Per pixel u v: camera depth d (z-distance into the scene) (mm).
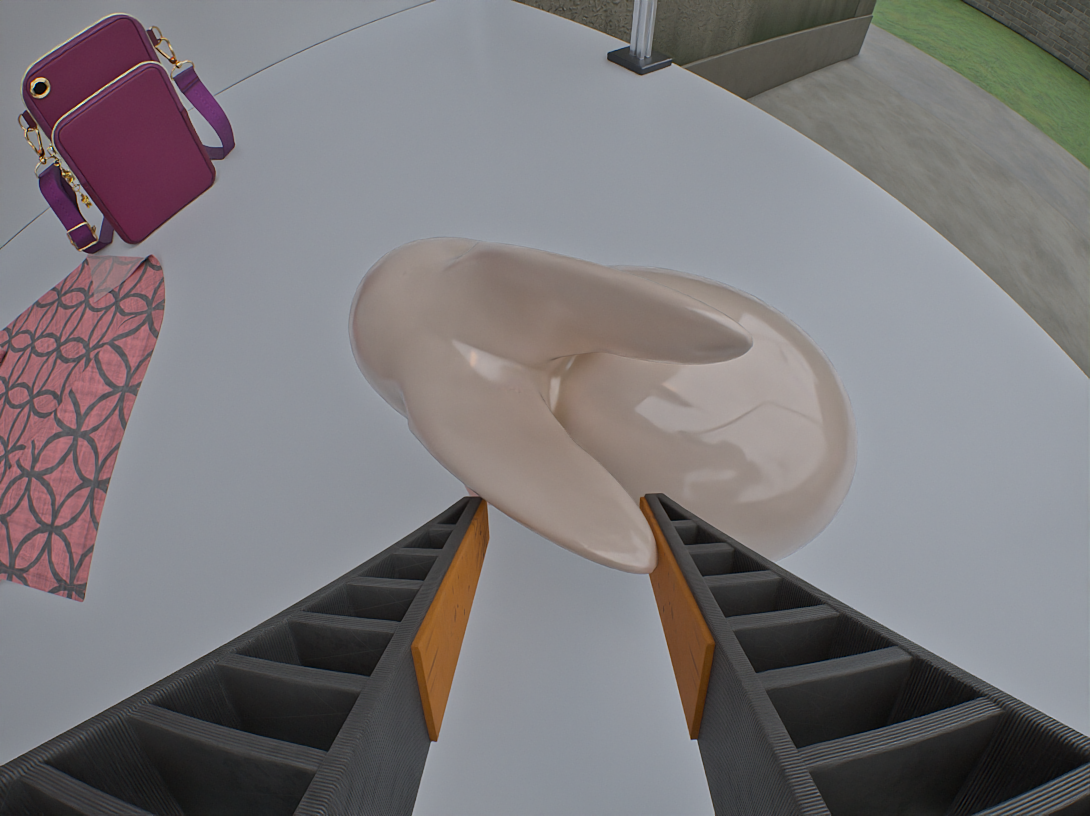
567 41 593
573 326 100
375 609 68
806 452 117
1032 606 249
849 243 408
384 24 655
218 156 492
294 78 578
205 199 454
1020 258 1421
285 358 353
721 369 118
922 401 331
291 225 422
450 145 470
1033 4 3021
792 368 121
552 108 501
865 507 295
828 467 120
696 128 486
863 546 283
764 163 460
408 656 52
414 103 516
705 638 53
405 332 124
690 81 540
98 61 292
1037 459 303
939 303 378
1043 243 1482
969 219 1505
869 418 325
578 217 415
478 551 96
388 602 68
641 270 146
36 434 322
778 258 395
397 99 523
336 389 340
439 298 121
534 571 284
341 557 287
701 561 77
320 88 554
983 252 1419
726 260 393
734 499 117
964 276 396
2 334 382
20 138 402
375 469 313
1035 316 1283
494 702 249
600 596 277
